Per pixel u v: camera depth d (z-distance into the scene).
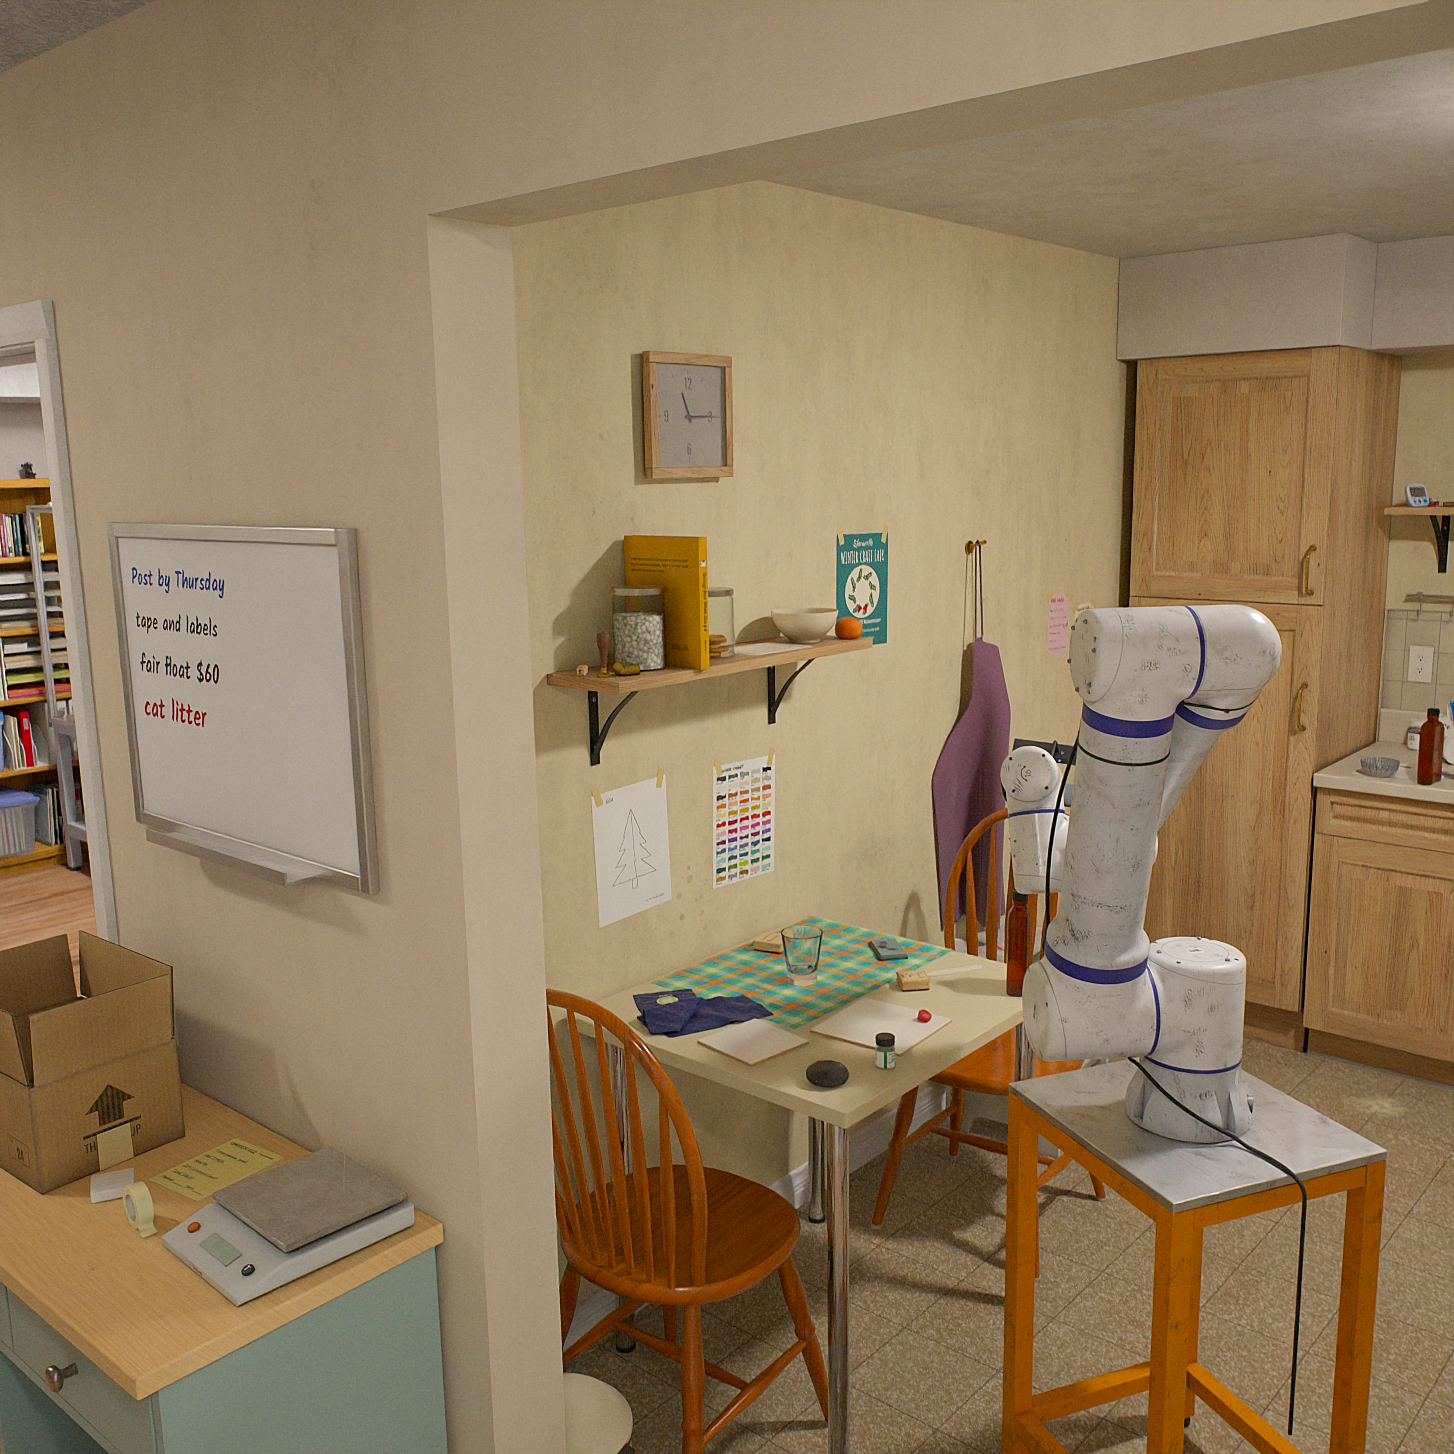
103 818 2.266
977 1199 3.520
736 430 3.030
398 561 1.646
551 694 2.707
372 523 1.668
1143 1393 2.777
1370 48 0.963
